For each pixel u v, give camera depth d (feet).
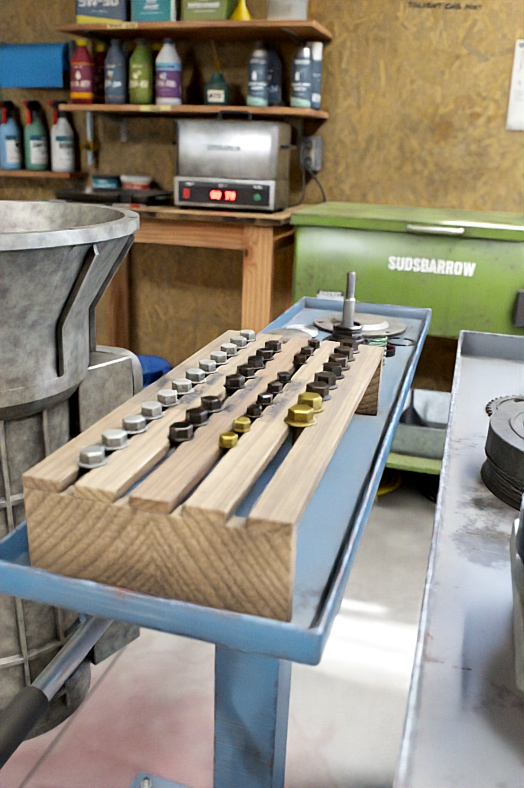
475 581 1.625
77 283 2.434
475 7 7.401
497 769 1.118
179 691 4.933
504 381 3.064
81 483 1.270
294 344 2.203
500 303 6.426
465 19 7.470
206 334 9.494
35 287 2.303
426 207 8.200
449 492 2.049
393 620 5.776
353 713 4.792
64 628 3.023
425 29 7.612
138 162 9.015
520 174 7.802
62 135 8.822
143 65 7.787
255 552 1.201
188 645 5.399
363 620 5.765
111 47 8.354
